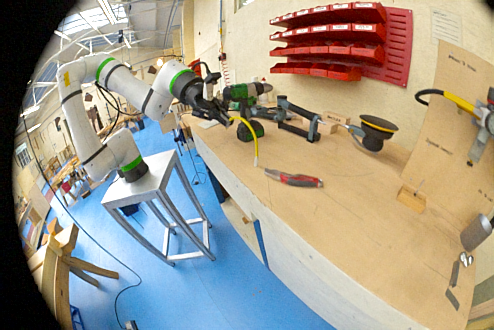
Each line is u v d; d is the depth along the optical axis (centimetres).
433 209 29.3
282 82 103.1
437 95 21.6
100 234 86.0
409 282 16.6
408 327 11.4
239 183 41.9
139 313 45.8
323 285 35.8
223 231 120.8
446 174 26.9
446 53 13.2
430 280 15.1
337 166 45.3
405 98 49.5
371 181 39.7
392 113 58.2
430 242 21.9
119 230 99.9
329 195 35.6
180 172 81.8
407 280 17.0
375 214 30.4
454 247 18.4
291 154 50.5
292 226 28.9
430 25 19.3
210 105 34.9
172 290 72.1
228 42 125.7
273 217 33.2
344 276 21.5
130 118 344.6
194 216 130.9
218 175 61.7
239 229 105.3
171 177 177.5
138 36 292.0
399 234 25.3
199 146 74.4
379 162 47.9
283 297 79.7
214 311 67.0
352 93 69.7
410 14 22.1
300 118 82.7
